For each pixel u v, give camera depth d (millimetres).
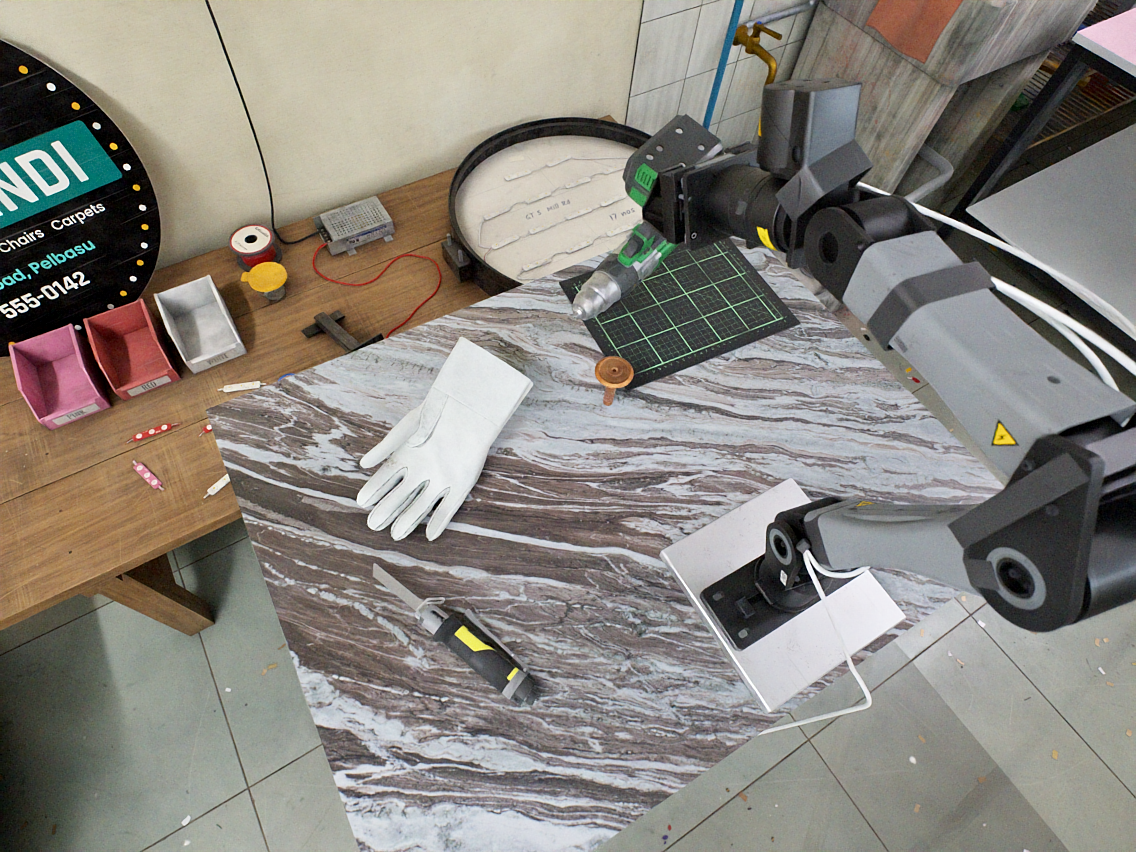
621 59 1687
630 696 674
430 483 766
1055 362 365
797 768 1410
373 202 1524
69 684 1440
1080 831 1370
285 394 849
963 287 405
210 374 1283
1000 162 1897
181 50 1152
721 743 655
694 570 729
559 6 1476
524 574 737
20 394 1242
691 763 644
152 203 1231
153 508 1134
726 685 684
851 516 543
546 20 1486
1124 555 343
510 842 605
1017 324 387
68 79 1064
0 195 1107
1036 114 1763
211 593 1555
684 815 1356
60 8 1022
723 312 947
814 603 705
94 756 1370
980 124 2033
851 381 896
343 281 1422
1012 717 1481
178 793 1341
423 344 900
